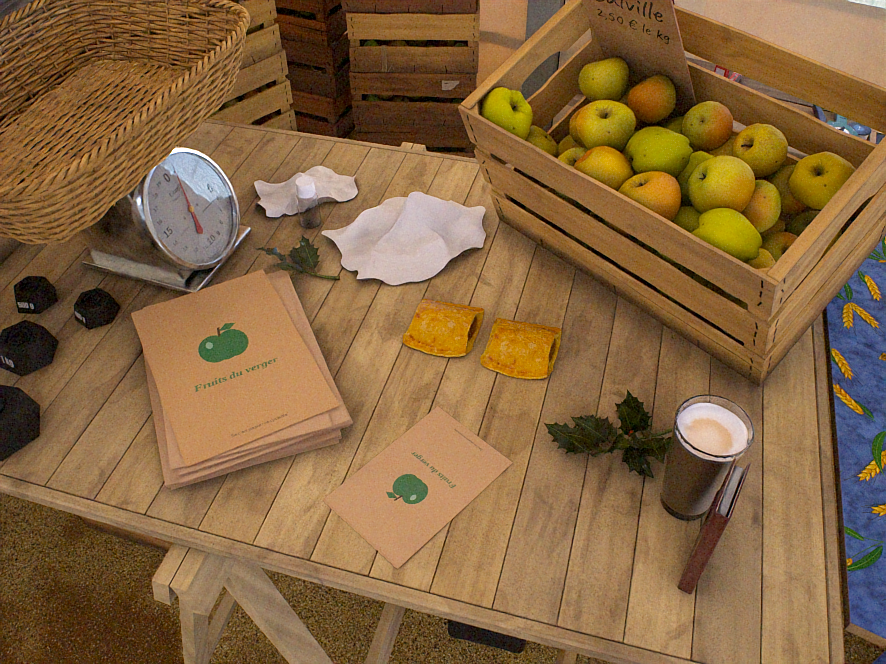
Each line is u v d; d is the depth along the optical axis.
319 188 1.338
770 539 0.898
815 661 0.798
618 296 1.184
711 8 2.342
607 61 1.136
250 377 1.030
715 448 0.821
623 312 1.159
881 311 1.154
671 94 1.104
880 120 0.945
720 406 0.859
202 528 0.913
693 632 0.823
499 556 0.886
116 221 1.146
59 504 0.940
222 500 0.939
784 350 1.042
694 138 1.070
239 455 0.951
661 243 0.953
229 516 0.924
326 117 2.844
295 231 1.296
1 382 1.070
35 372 1.083
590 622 0.831
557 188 1.053
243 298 1.135
